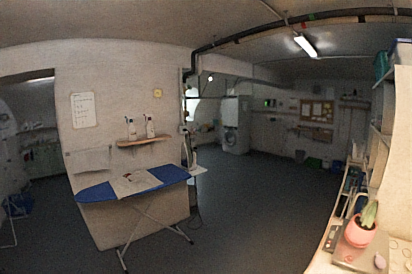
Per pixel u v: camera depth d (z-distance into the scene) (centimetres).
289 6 71.4
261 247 141.3
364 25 60.2
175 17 95.3
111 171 134.3
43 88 212.1
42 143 263.5
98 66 112.9
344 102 266.6
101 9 67.6
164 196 175.2
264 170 338.5
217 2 77.4
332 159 306.2
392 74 41.8
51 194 218.0
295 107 368.1
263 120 439.3
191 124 547.2
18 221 123.1
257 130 477.0
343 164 279.9
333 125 296.7
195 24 108.5
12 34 46.1
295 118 374.6
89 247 130.0
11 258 63.5
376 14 35.0
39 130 273.6
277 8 76.7
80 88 107.1
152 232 169.8
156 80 149.9
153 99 151.0
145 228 163.5
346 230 46.6
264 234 160.0
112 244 138.2
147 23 99.6
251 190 262.5
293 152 391.6
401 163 36.3
